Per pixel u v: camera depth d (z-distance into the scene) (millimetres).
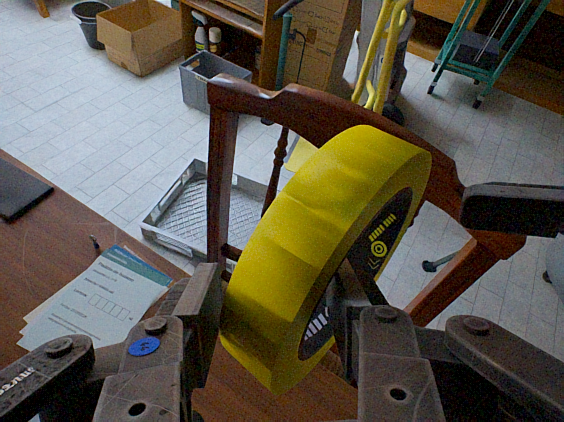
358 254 186
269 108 515
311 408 426
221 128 551
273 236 103
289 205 104
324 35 1731
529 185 153
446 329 80
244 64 2132
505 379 67
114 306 465
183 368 71
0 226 514
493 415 79
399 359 63
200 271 116
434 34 2742
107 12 1894
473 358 73
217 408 413
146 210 1457
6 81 1810
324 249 97
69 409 74
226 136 562
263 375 115
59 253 501
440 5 2296
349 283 105
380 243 179
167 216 1453
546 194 143
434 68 2438
